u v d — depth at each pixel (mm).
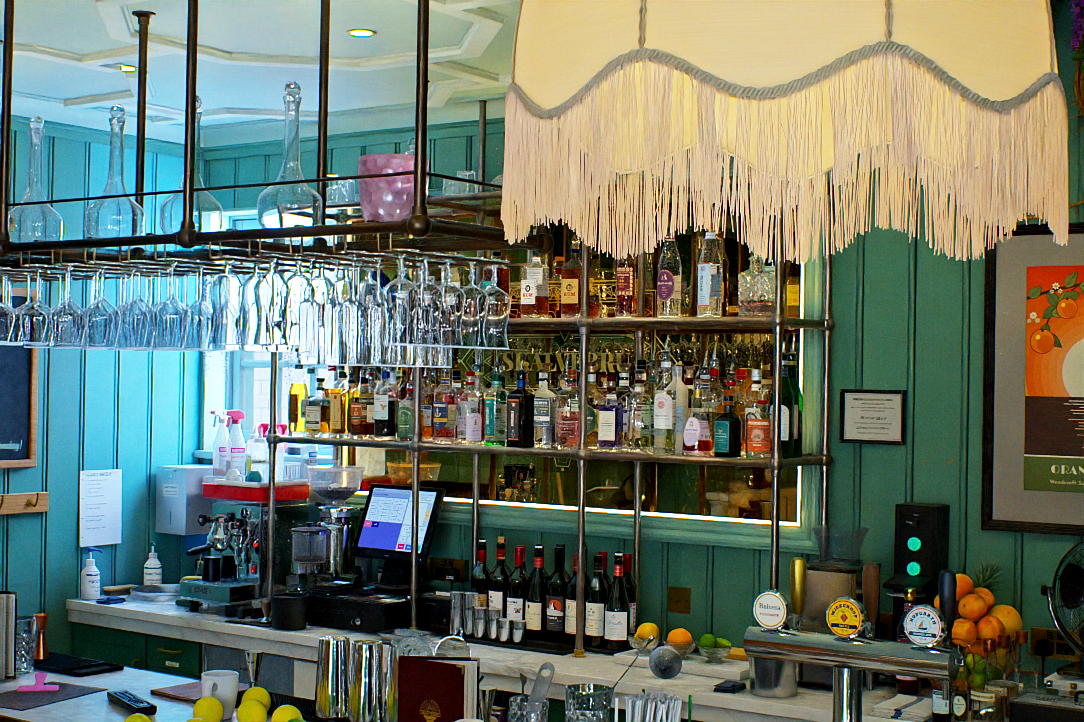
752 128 1833
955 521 4787
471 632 5329
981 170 1328
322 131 4070
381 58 5052
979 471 4747
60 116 6026
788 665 4440
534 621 5291
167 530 6406
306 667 5408
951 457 4798
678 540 5301
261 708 3460
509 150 1510
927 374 4846
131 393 6359
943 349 4819
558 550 5272
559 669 4828
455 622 5349
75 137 6102
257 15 4500
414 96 5780
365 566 6075
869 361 4956
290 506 5971
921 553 4701
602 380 5296
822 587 4564
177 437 6564
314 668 5387
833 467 5019
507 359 5736
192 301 6627
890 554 4904
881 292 4937
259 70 5323
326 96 4075
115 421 6292
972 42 1338
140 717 3289
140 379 6397
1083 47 4502
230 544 5924
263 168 6474
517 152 1481
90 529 6179
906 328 4888
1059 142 1424
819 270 5018
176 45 4850
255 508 5853
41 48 4955
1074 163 4600
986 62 1345
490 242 3754
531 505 5654
